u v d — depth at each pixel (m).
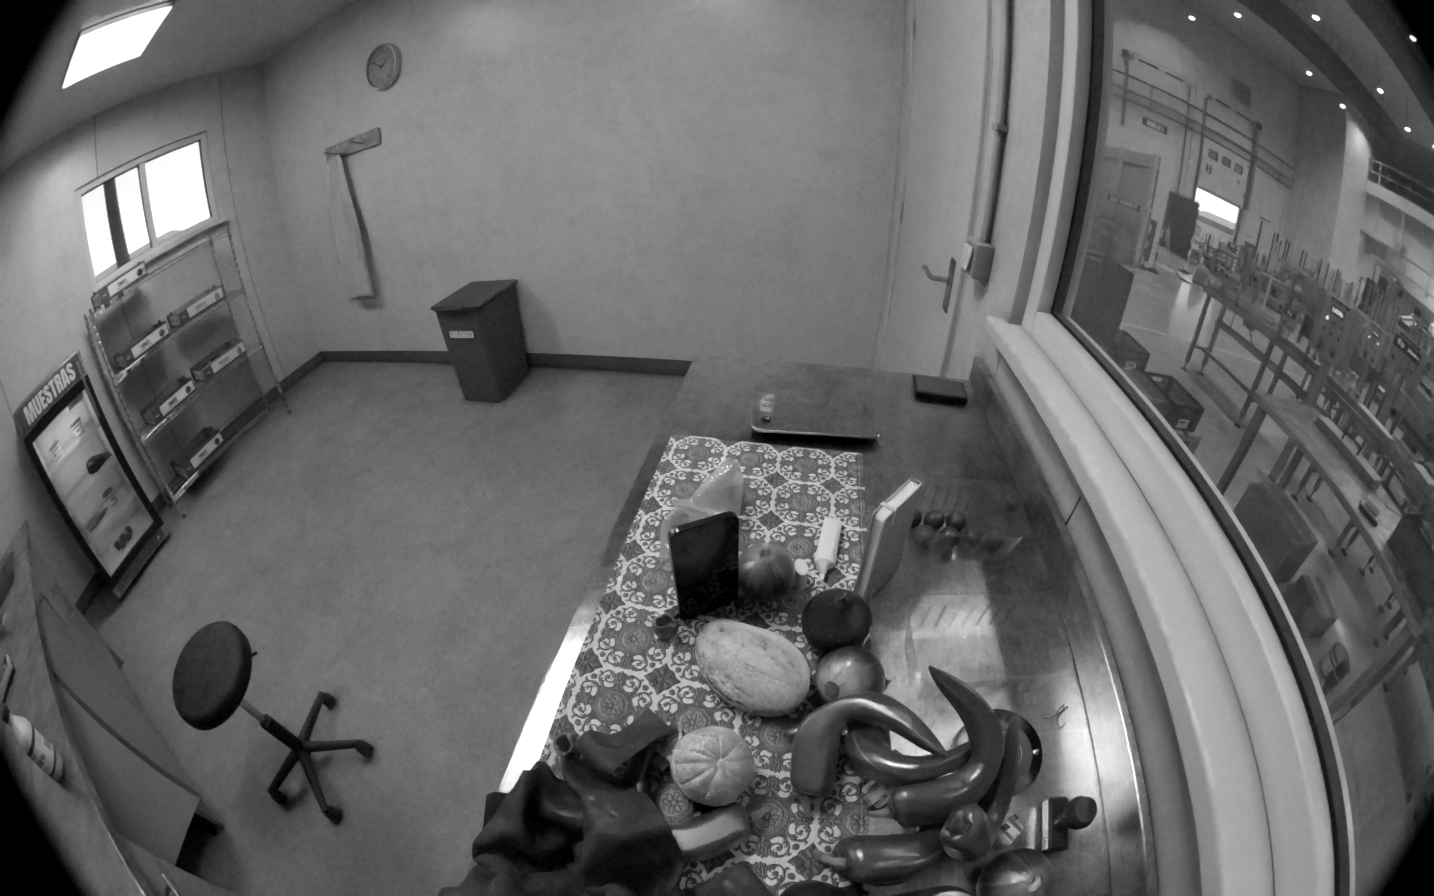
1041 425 0.667
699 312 2.617
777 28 1.703
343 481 2.055
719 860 0.321
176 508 1.739
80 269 0.803
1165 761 0.257
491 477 2.113
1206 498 0.338
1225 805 0.149
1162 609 0.306
